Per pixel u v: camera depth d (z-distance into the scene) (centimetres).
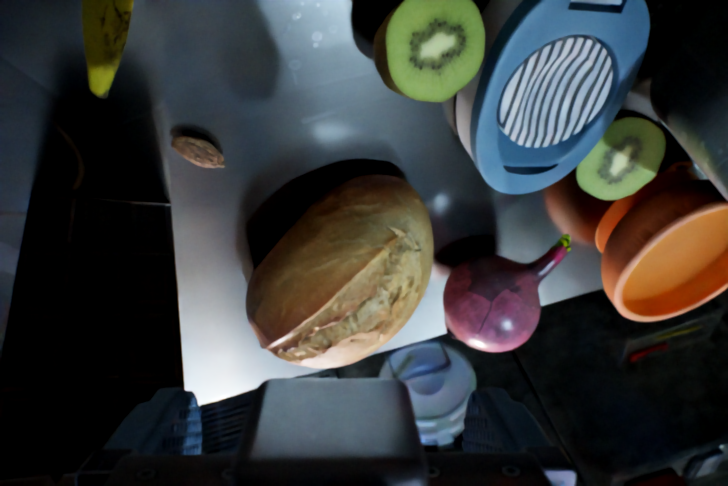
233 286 42.0
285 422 10.8
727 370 167.4
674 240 50.2
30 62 28.3
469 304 42.5
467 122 35.1
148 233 33.1
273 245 40.3
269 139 34.6
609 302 186.5
